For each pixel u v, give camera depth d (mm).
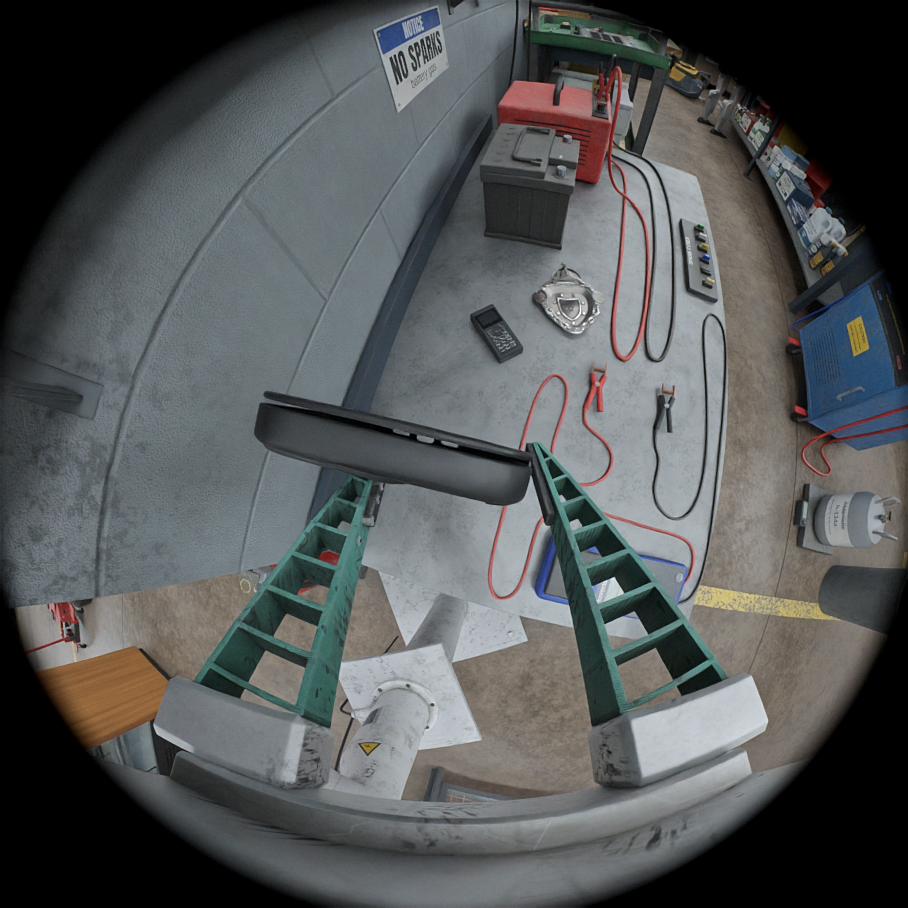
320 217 315
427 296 595
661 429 495
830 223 641
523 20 543
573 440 514
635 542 472
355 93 241
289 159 226
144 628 1247
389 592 1104
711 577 954
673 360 510
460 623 859
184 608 1225
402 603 1091
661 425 496
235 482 323
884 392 434
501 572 495
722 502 995
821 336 759
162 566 228
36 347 84
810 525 851
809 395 851
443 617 806
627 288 545
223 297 236
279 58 128
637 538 472
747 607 897
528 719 961
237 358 281
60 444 117
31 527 94
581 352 536
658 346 518
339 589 56
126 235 120
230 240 215
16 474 82
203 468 271
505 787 902
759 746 708
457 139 569
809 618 806
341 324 450
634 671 939
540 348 547
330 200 316
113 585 169
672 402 481
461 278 593
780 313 1059
